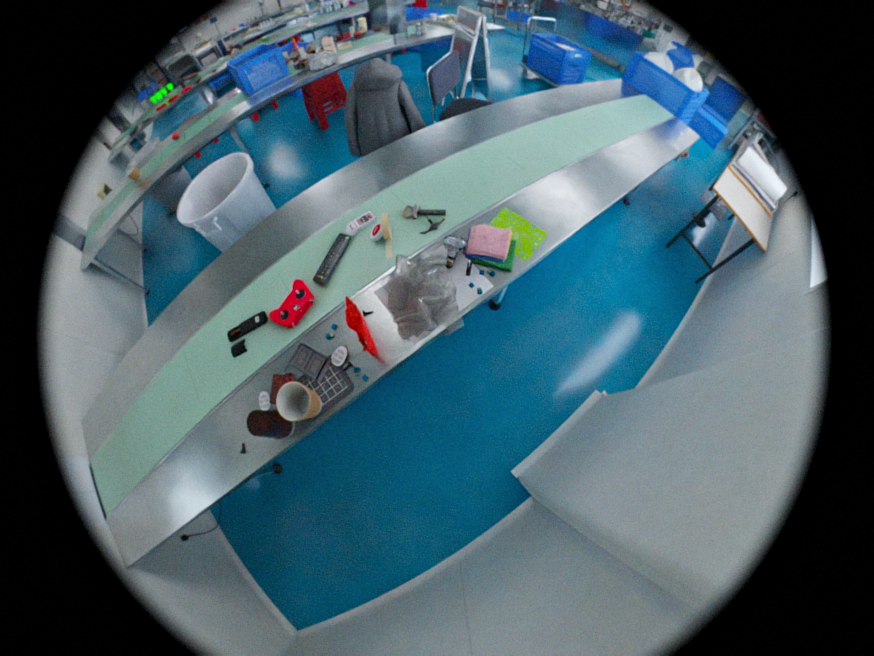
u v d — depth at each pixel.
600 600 0.461
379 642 0.779
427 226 0.933
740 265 1.275
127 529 0.604
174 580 0.730
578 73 2.175
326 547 1.290
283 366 0.810
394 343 0.822
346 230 0.935
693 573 0.231
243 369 0.808
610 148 1.087
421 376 1.568
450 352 1.601
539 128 1.111
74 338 0.884
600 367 1.549
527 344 1.602
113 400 0.776
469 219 0.940
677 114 1.299
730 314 1.056
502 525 1.310
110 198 1.268
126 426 0.742
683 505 0.379
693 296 1.671
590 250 1.780
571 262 1.752
